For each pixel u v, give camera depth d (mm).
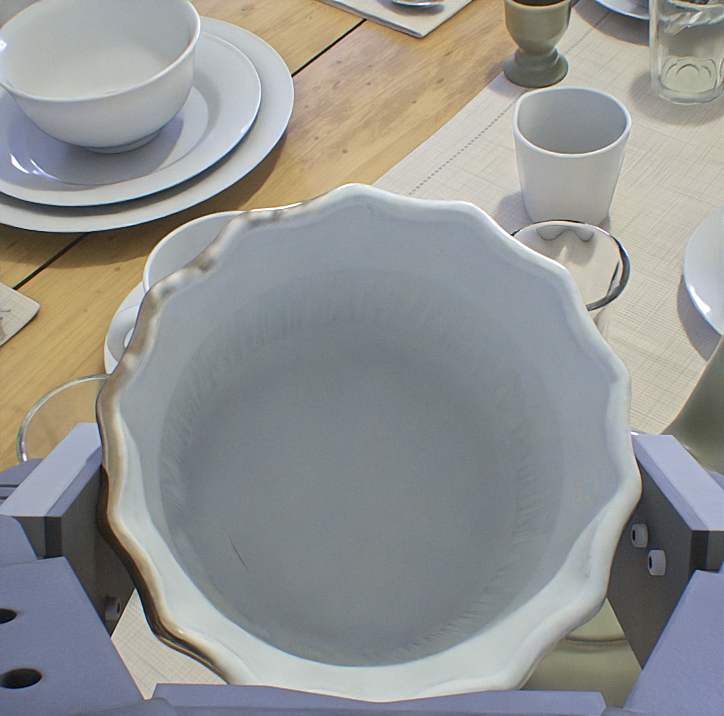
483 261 135
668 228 715
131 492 127
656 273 690
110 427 125
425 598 181
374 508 188
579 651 430
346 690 123
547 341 138
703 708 65
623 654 428
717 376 519
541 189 690
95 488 123
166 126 810
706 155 759
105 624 130
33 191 753
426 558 186
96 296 719
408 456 190
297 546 186
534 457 159
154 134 799
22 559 97
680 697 66
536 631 123
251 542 184
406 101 828
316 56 878
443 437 189
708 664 70
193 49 750
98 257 744
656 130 780
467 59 856
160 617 121
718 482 137
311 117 825
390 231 135
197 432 173
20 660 69
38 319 710
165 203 741
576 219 704
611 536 126
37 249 754
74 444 133
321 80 854
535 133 719
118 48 828
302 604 182
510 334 145
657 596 122
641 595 129
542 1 816
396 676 130
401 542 187
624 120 685
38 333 702
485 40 871
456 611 170
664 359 644
